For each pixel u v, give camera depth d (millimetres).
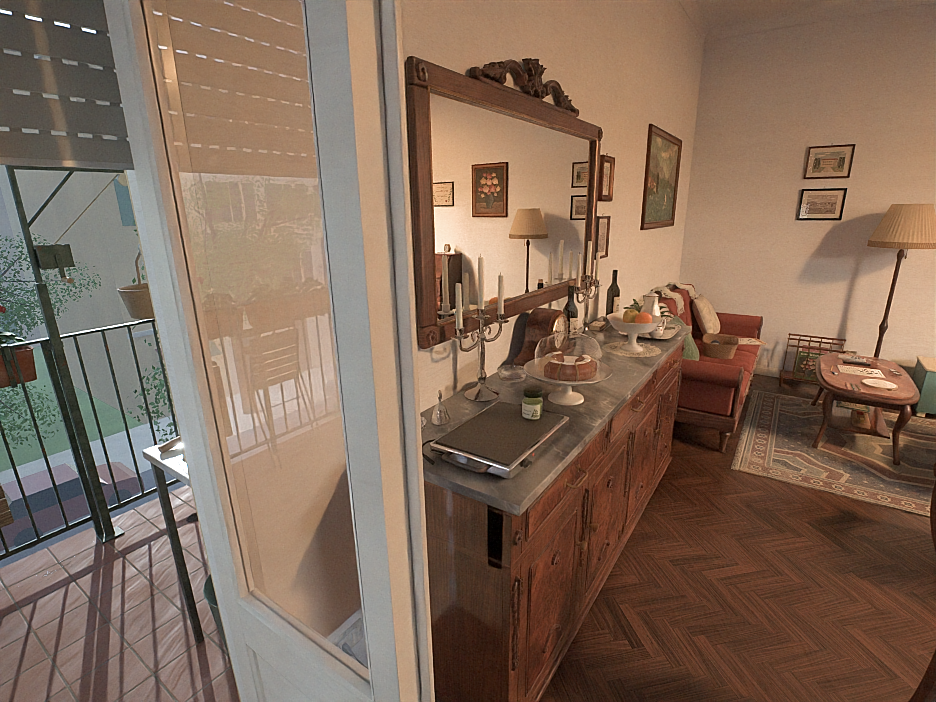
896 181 3670
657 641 1760
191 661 1707
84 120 861
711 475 2857
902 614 1835
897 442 2892
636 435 2031
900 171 3642
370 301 549
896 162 3642
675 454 3112
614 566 2143
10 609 1935
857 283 3973
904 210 3440
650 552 2225
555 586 1444
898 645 1704
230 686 1614
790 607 1891
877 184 3741
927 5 3326
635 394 1911
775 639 1751
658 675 1628
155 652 1743
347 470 661
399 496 650
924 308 3763
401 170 532
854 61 3632
